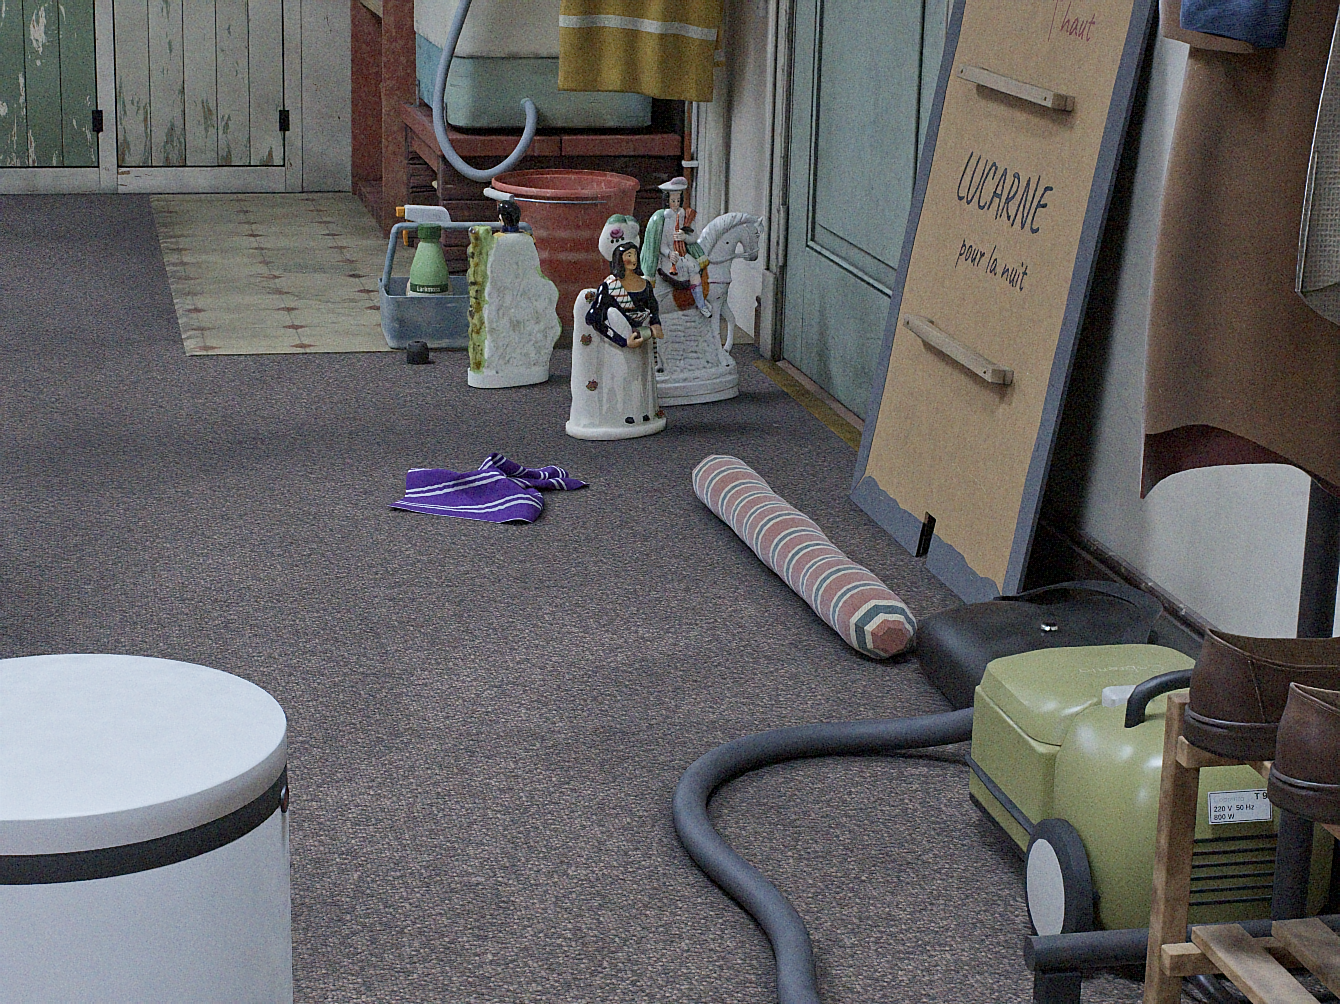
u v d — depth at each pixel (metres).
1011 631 2.790
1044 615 2.830
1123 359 3.061
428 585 3.215
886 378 3.583
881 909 2.313
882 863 2.413
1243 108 1.752
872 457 3.596
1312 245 1.601
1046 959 2.028
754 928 2.268
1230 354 1.788
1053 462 3.290
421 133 5.211
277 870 1.474
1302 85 1.736
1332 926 2.081
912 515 3.415
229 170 6.211
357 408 4.114
